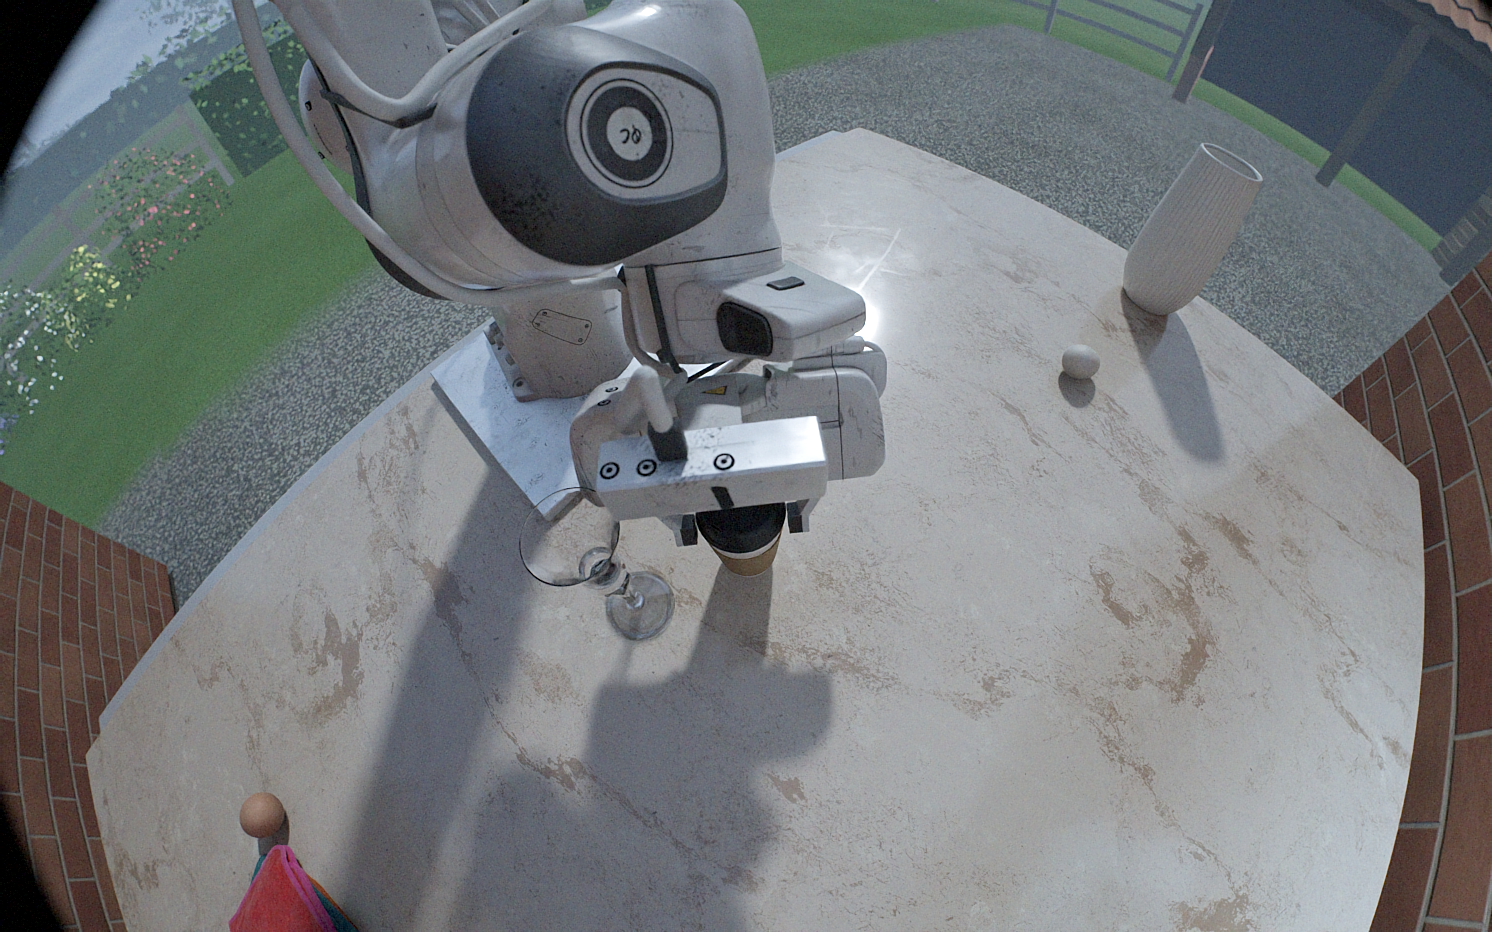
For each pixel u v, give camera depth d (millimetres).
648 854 316
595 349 478
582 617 406
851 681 384
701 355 248
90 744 542
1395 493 477
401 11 125
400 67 139
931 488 470
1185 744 346
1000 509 460
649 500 186
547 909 289
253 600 391
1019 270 646
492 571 423
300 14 72
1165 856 300
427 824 311
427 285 172
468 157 112
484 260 151
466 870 296
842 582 425
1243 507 463
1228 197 426
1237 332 618
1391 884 255
